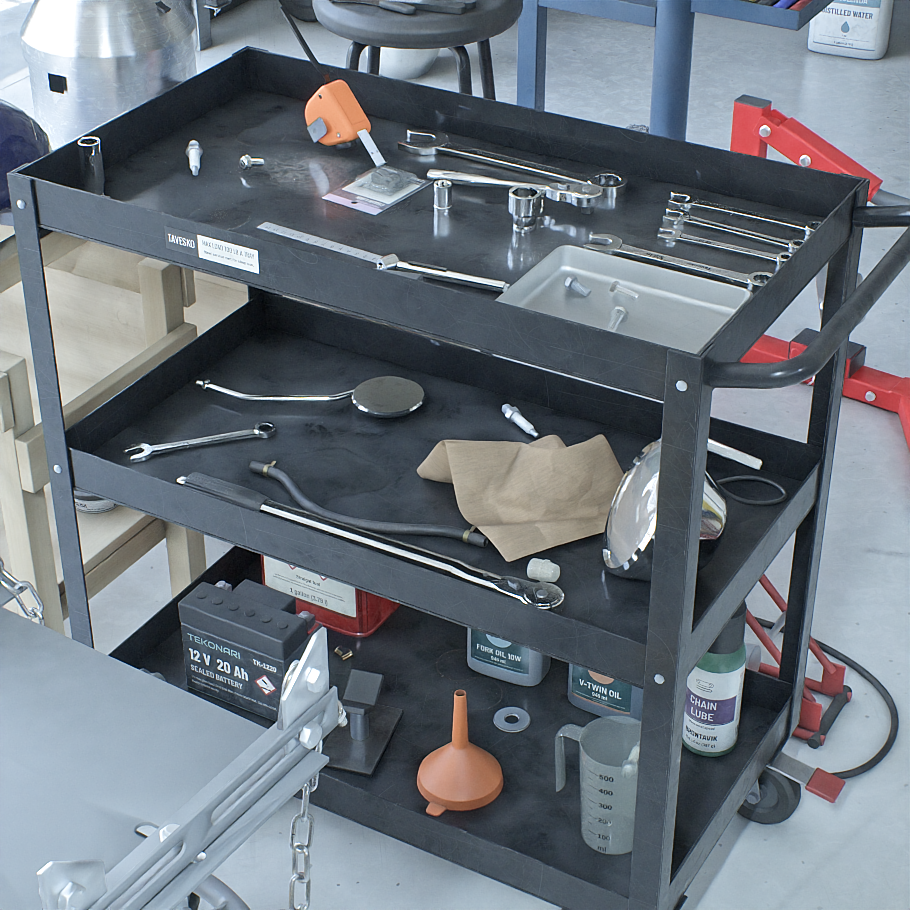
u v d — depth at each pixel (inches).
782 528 76.83
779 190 75.40
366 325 90.16
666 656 68.45
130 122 79.63
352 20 115.10
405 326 67.48
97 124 142.72
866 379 122.67
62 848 47.52
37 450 85.25
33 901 45.99
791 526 78.01
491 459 79.66
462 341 66.46
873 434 119.84
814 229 73.38
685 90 139.47
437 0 115.68
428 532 78.03
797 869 87.51
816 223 73.95
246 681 87.81
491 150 80.74
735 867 87.63
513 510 79.25
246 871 87.47
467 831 82.06
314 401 86.78
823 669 97.13
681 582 66.40
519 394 87.37
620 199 76.51
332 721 50.93
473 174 77.13
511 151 80.64
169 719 51.71
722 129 161.82
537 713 88.70
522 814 82.95
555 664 91.79
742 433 82.00
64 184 76.93
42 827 48.16
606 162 78.91
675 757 71.59
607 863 80.41
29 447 84.68
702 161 76.56
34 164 74.96
